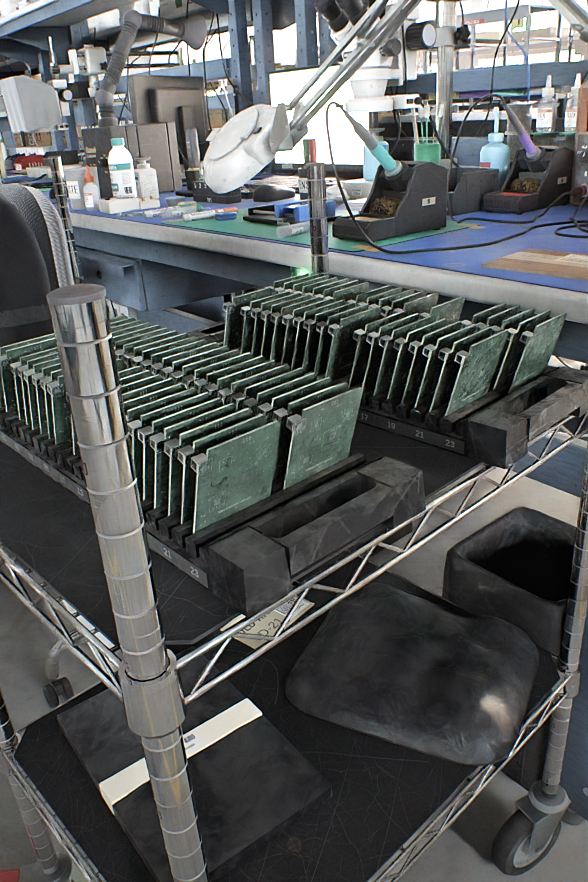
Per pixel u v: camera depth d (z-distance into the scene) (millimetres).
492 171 1377
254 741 825
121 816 746
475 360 622
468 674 864
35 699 1470
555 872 1068
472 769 795
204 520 485
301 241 1175
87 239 1854
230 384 577
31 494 607
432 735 815
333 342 710
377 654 909
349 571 1154
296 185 1891
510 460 600
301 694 904
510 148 1509
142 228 1520
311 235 1001
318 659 937
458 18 4884
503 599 1092
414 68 1468
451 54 1587
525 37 4553
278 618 1056
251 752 811
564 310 801
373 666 900
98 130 1955
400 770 801
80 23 3433
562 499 2069
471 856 1103
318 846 722
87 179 1764
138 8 3484
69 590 479
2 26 3178
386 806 760
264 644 467
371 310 729
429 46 1413
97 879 705
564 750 991
